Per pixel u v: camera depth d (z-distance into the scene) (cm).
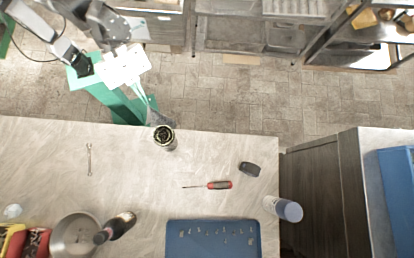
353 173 75.2
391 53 191.9
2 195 77.8
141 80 181.4
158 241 75.3
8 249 67.3
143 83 180.8
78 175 79.9
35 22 62.1
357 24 152.0
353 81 185.5
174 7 144.3
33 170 80.0
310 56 176.0
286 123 175.3
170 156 82.4
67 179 79.5
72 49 75.6
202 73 184.2
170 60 186.4
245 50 169.9
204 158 82.5
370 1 119.6
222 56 188.5
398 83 185.8
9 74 180.0
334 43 185.1
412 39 150.7
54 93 177.0
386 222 67.7
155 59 186.4
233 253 74.6
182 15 141.2
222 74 184.4
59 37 65.5
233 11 133.1
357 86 184.5
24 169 80.0
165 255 71.2
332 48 187.7
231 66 186.3
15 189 78.3
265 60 188.5
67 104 175.1
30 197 77.8
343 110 179.0
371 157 72.4
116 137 83.6
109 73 49.9
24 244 73.0
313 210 97.9
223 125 173.7
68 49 74.8
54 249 70.9
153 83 181.0
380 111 179.5
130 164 81.3
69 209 77.1
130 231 75.8
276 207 64.9
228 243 75.3
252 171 74.7
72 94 177.2
